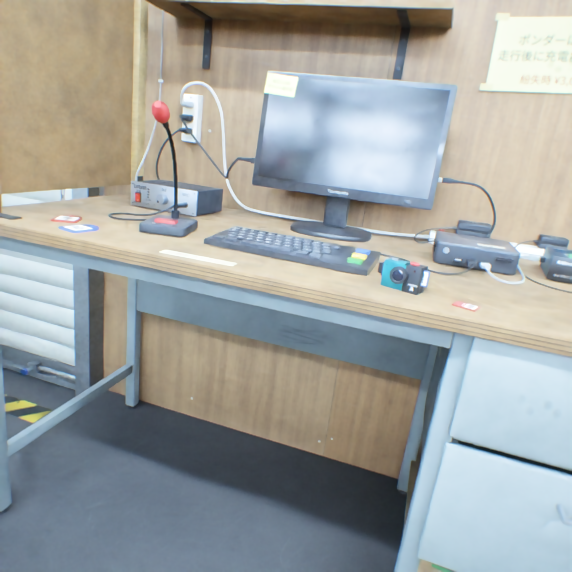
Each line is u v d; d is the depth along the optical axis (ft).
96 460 4.307
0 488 3.527
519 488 2.185
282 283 2.267
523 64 3.365
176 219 3.137
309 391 4.591
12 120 2.995
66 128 3.432
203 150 3.995
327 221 3.753
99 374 5.318
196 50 4.114
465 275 2.793
